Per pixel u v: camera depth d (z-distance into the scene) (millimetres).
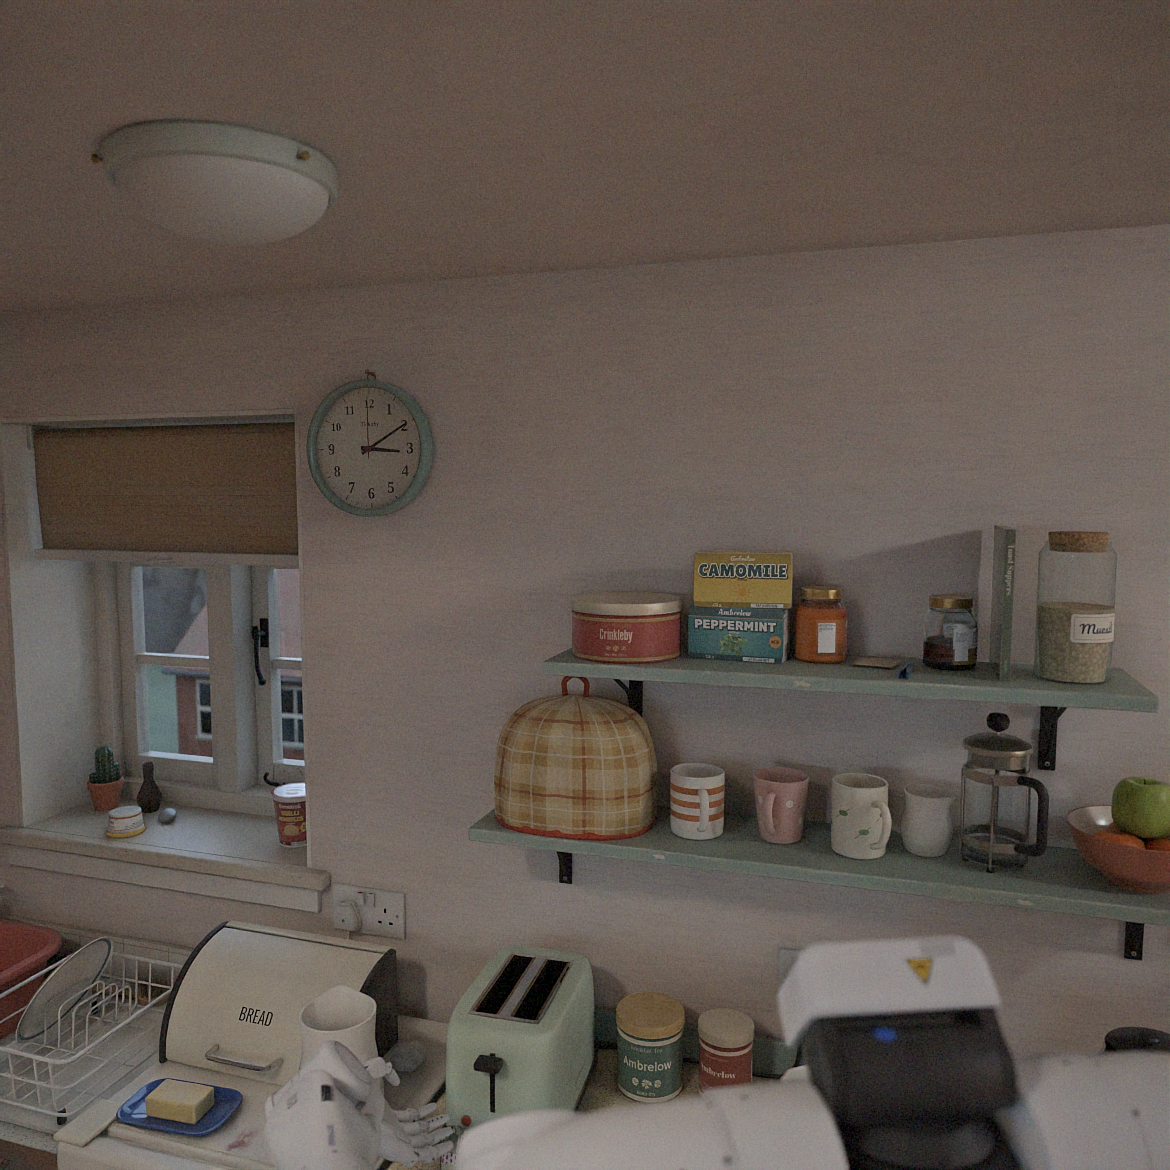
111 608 2193
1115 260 1306
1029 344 1349
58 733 2106
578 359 1557
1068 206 1203
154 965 1927
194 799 2153
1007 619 1243
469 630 1661
